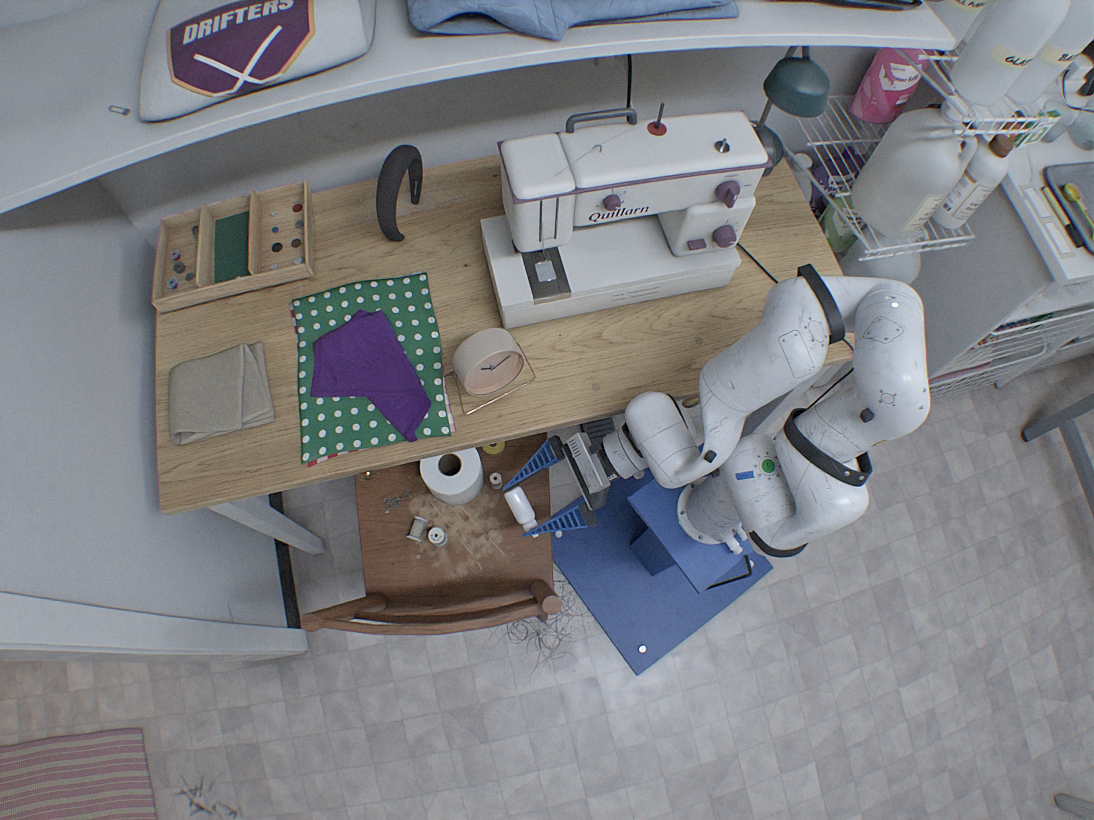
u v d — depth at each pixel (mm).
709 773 1487
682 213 919
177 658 1020
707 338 1062
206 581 1123
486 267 1097
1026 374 1893
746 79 1140
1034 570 1665
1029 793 1436
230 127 584
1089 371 1910
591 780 1480
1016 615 1618
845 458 759
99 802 1378
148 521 959
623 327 1064
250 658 1375
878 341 634
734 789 1471
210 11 554
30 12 640
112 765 1416
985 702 1532
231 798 1421
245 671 1541
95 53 621
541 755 1500
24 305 704
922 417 637
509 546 1232
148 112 549
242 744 1474
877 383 626
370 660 1568
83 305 864
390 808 1440
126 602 827
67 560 707
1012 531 1707
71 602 680
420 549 1226
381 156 1132
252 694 1522
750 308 1084
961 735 1502
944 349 1342
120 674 1512
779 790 1468
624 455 981
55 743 1422
